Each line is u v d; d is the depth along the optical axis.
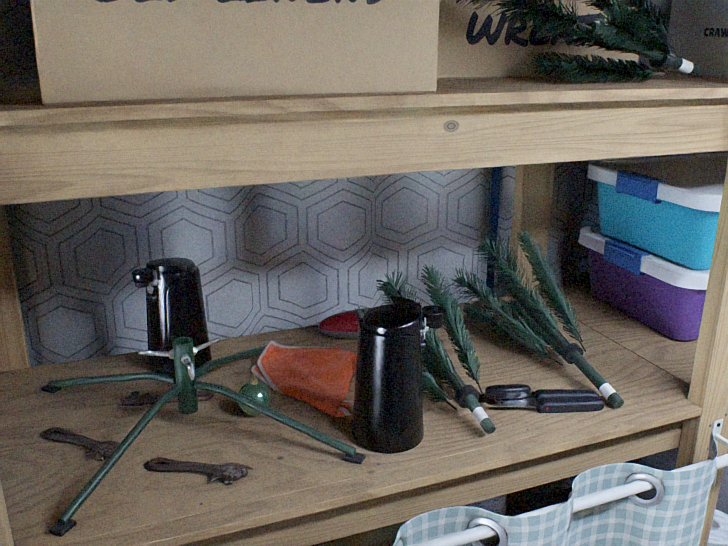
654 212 1.537
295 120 0.875
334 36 0.842
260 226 1.638
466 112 0.958
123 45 0.767
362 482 1.063
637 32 1.029
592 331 1.592
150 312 1.352
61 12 0.737
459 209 1.760
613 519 1.197
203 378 1.371
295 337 1.553
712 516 1.387
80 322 1.497
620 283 1.665
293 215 1.660
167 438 1.171
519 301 1.514
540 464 1.214
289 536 1.063
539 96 0.948
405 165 0.949
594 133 1.047
